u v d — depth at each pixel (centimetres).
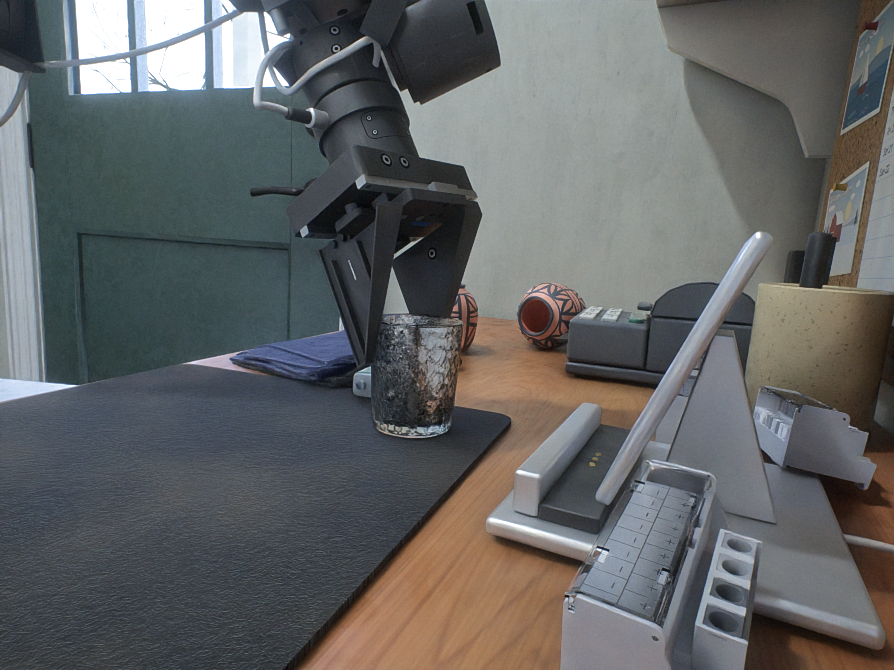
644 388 53.0
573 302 67.7
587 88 91.9
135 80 129.8
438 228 37.6
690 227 88.6
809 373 38.5
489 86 97.9
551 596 20.6
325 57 34.9
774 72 76.4
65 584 19.2
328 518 24.4
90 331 147.3
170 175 128.8
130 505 24.7
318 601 18.9
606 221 93.3
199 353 133.9
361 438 34.3
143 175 131.9
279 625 17.7
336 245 35.0
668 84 87.4
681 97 86.9
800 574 21.1
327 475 28.7
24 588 18.9
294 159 115.5
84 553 21.0
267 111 116.6
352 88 34.2
